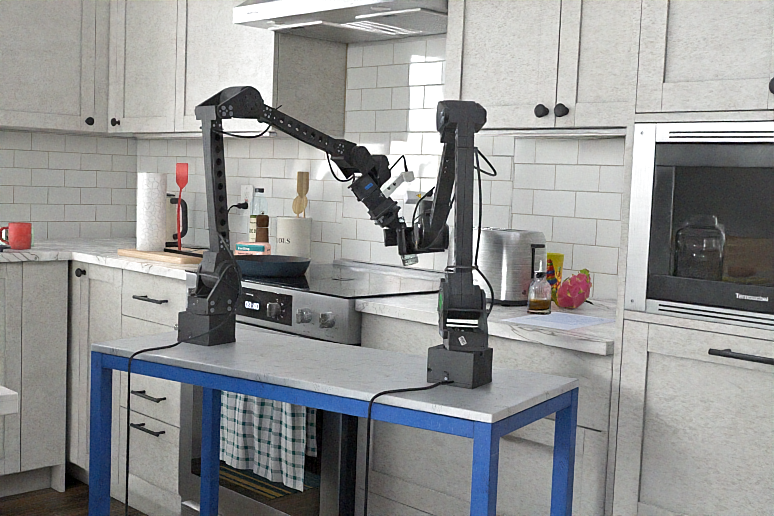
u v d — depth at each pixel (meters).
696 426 1.921
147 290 3.334
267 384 1.888
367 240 3.437
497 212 3.022
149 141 4.434
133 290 3.400
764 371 1.821
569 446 1.946
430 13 2.747
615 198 2.724
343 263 3.471
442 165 2.127
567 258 2.843
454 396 1.757
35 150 4.181
